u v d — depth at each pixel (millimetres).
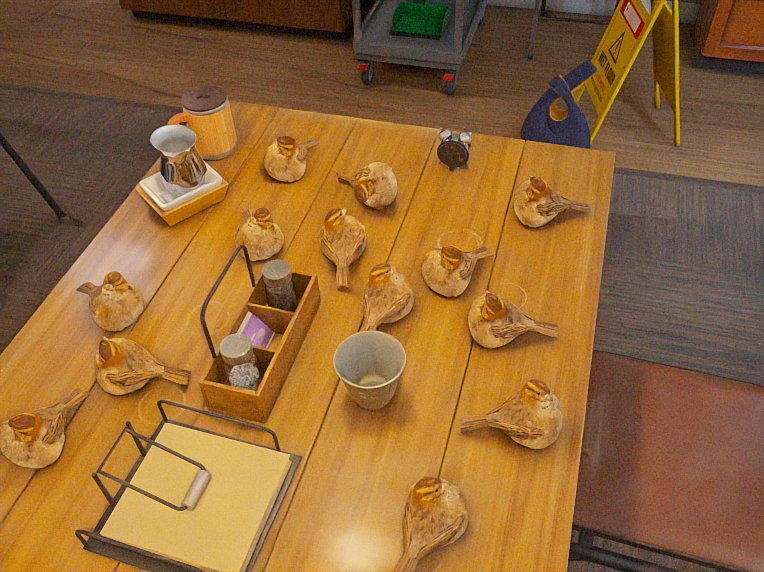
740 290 2290
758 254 2395
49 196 2577
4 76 3379
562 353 994
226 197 1253
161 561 810
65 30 3668
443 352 1004
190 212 1211
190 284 1113
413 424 926
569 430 911
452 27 3138
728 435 1197
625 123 2929
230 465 867
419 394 957
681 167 2722
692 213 2545
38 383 995
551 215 1148
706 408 1235
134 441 925
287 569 805
